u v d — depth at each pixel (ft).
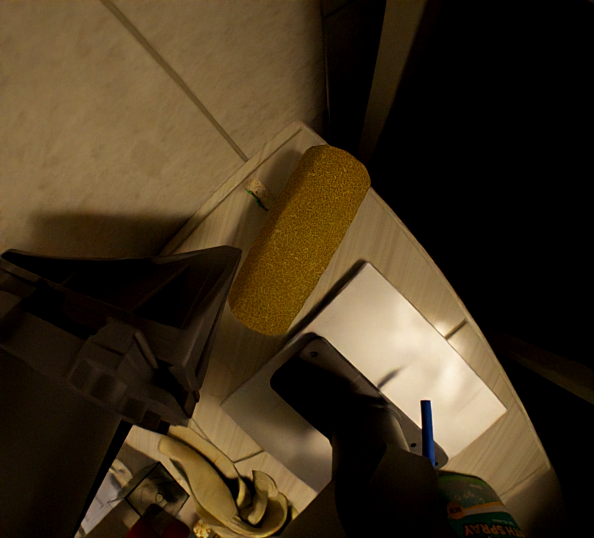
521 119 0.810
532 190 0.997
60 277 0.236
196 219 0.744
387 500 0.206
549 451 1.555
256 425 0.653
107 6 0.164
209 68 0.348
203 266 0.356
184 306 0.282
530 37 1.362
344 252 0.622
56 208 0.348
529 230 0.990
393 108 0.574
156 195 0.552
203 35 0.282
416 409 0.529
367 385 0.539
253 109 0.521
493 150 1.113
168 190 0.570
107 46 0.206
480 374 0.506
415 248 0.570
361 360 0.575
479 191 1.455
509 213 1.219
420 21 0.275
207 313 0.235
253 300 0.487
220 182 0.710
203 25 0.266
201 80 0.361
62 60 0.178
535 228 0.954
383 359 0.559
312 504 0.259
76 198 0.371
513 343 0.783
